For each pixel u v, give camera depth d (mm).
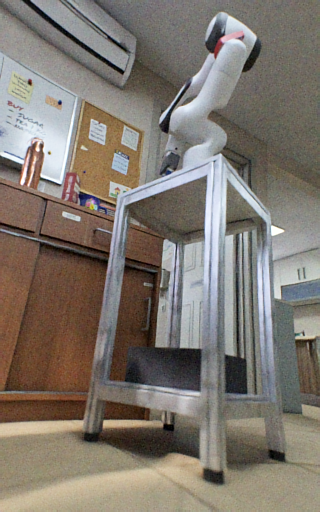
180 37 2211
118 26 2067
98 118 2041
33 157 1352
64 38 1965
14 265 1192
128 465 685
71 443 835
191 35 2195
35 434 919
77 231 1336
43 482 573
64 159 1836
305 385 4429
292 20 2120
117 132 2096
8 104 1749
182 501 535
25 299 1183
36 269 1252
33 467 645
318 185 3359
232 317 2442
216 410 663
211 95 1176
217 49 1190
